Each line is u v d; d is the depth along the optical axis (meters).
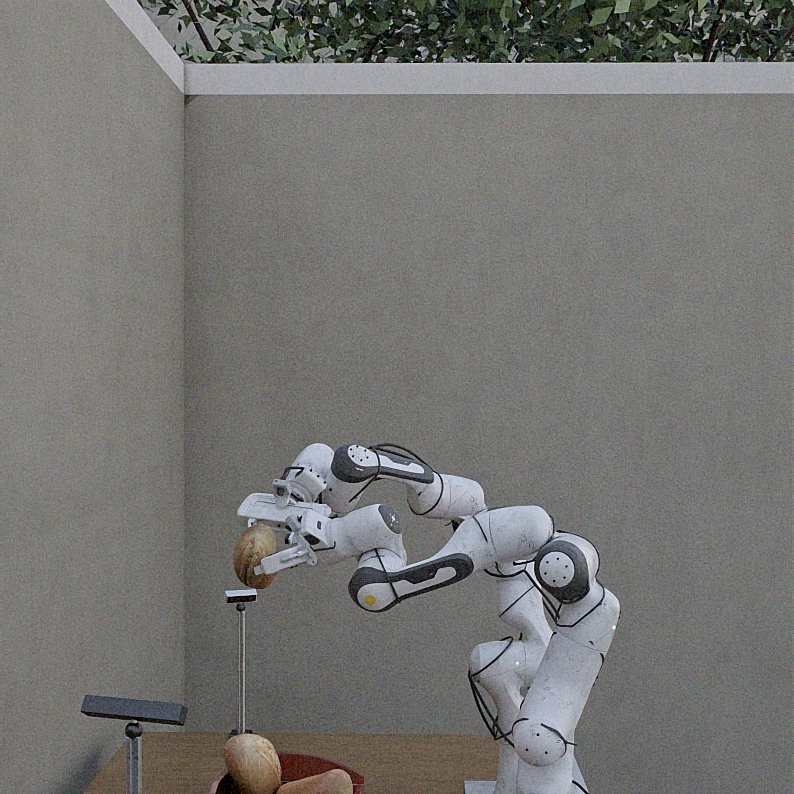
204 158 4.584
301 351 4.591
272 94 4.574
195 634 4.620
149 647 4.027
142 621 3.924
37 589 2.846
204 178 4.586
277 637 4.614
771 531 4.566
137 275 3.839
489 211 4.566
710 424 4.564
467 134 4.562
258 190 4.582
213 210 4.587
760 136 4.539
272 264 4.587
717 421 4.563
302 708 4.617
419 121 4.565
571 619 2.266
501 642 2.818
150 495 4.034
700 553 4.574
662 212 4.552
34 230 2.815
